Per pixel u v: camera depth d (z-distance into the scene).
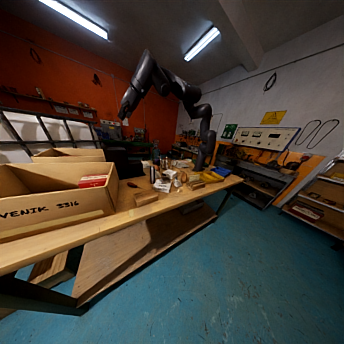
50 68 2.246
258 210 1.758
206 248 1.010
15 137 0.648
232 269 0.874
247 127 2.040
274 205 1.996
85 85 2.641
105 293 0.648
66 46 2.218
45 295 0.354
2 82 2.036
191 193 0.562
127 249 0.754
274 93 1.744
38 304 0.337
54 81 2.357
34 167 0.349
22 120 0.690
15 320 0.521
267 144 1.808
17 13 1.754
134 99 0.411
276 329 0.614
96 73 2.640
